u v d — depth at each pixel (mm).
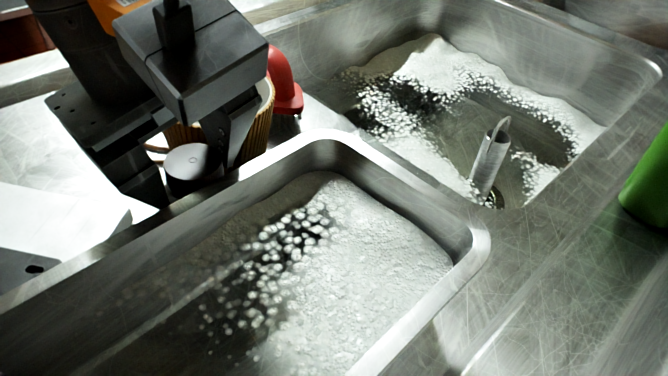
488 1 915
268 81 430
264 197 384
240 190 358
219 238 356
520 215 492
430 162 735
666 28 1197
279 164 377
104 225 416
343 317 313
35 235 403
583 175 546
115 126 251
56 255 390
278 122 572
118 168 265
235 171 360
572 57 849
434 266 353
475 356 355
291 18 773
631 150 588
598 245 443
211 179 349
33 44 2276
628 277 419
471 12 949
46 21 235
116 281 313
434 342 381
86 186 473
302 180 398
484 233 334
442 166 732
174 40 172
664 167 430
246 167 364
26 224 410
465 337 387
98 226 415
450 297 294
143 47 175
